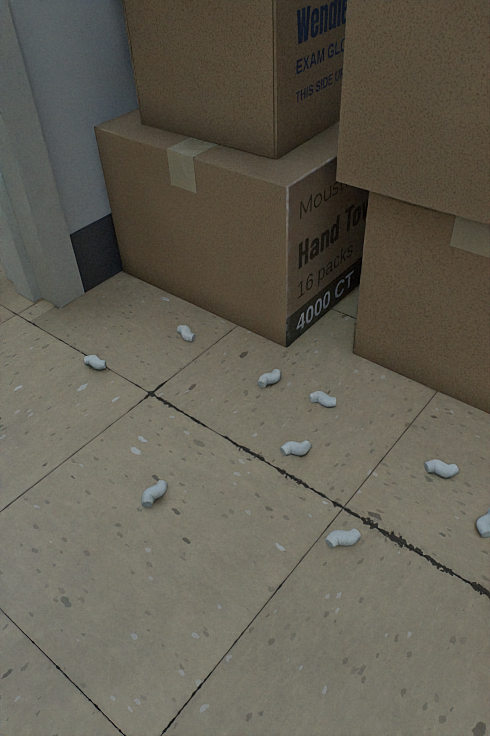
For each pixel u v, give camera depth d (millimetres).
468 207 613
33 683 553
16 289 1016
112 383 846
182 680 549
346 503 683
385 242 730
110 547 653
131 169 888
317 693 536
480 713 520
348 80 622
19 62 775
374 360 849
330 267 891
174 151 809
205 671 554
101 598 610
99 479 722
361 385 822
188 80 791
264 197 752
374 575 616
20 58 774
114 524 674
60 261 948
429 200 636
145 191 895
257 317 889
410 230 699
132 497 700
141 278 1030
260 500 690
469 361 746
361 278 784
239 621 587
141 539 659
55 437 775
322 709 526
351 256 932
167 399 818
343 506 679
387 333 806
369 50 591
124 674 555
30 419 801
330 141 813
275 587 611
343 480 706
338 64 808
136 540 658
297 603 598
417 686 537
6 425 795
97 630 586
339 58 804
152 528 668
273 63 704
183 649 569
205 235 863
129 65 920
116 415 800
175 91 815
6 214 898
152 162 850
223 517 675
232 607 597
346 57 610
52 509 693
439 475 700
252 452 743
